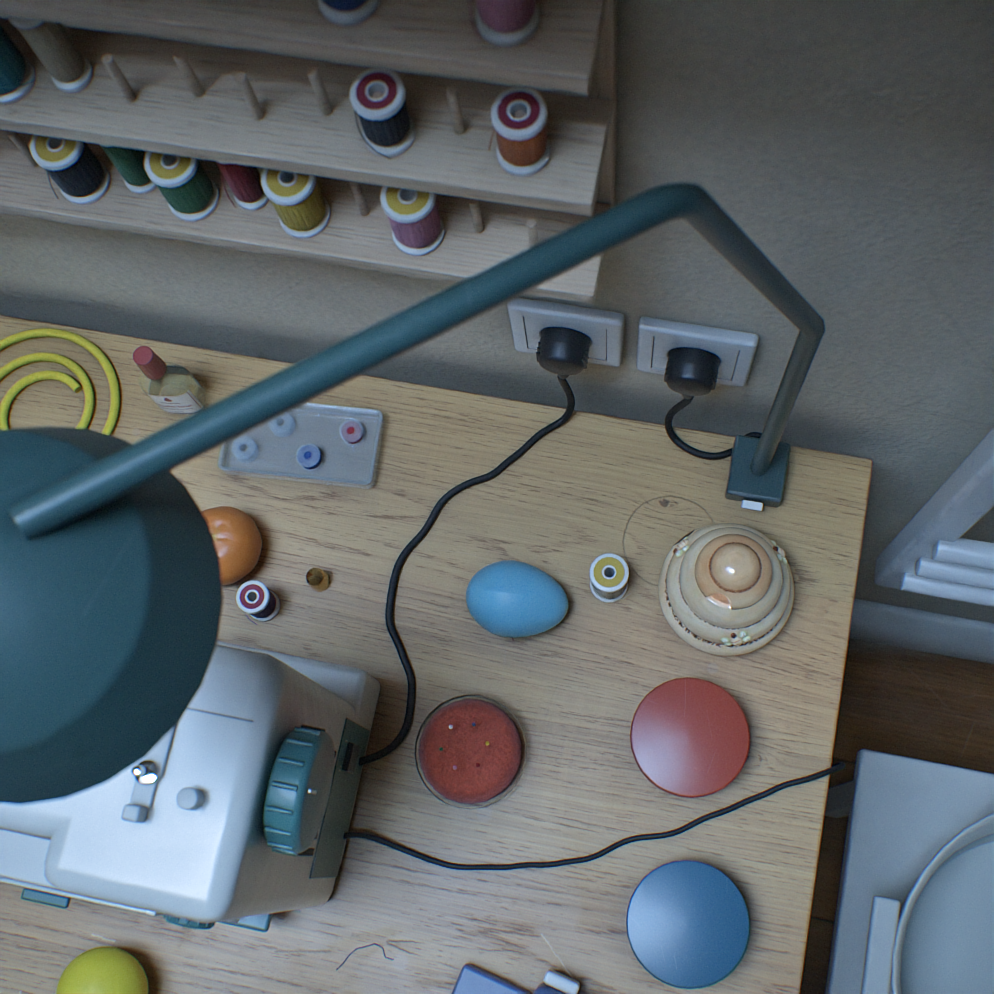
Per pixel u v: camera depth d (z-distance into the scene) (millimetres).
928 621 1596
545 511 1051
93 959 936
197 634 488
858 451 1092
